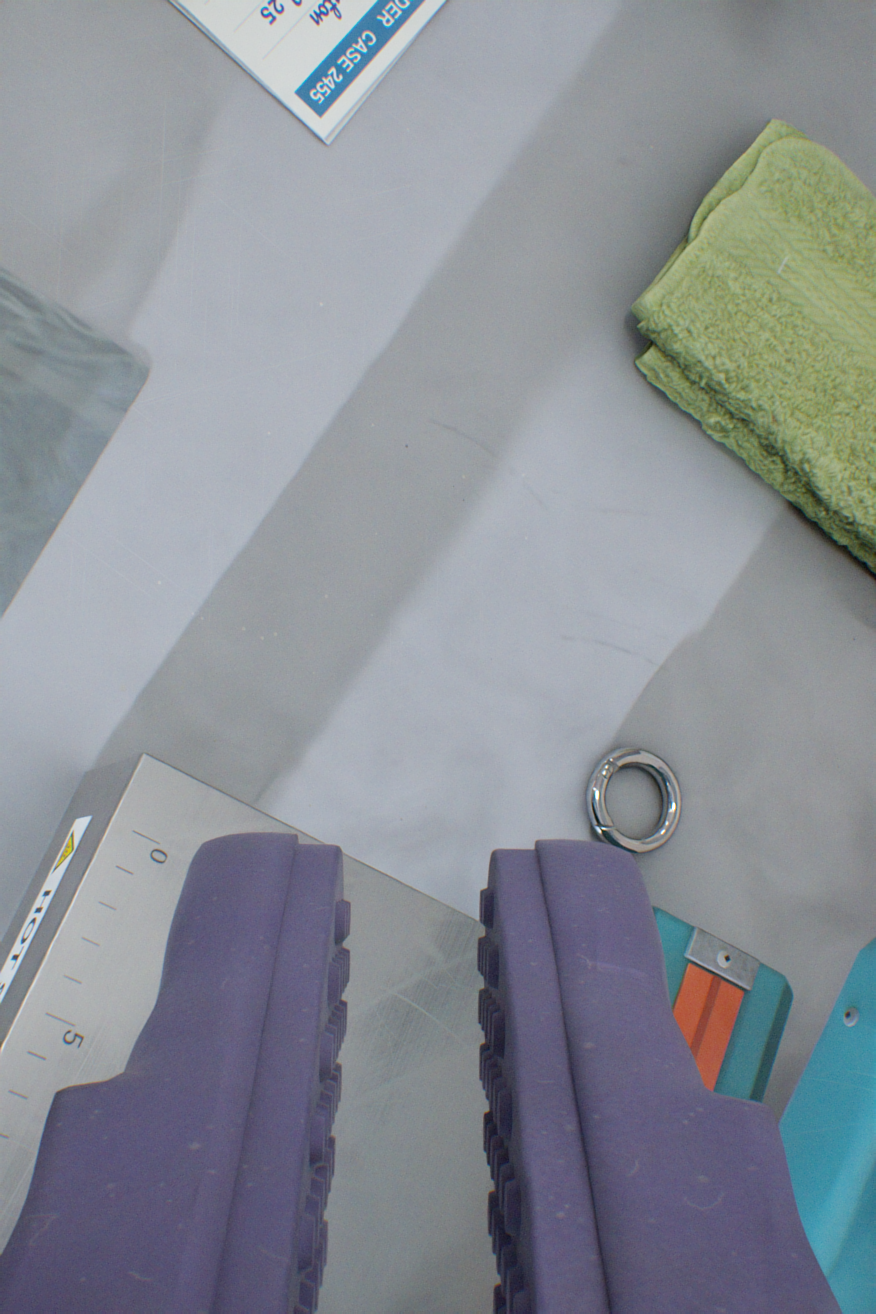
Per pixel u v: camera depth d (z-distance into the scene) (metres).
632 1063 0.089
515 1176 0.086
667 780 0.543
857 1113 0.361
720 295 0.567
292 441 0.506
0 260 0.472
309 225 0.521
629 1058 0.089
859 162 0.642
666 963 0.470
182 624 0.479
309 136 0.527
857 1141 0.358
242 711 0.484
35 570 0.461
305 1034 0.092
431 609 0.519
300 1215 0.079
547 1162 0.081
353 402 0.518
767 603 0.584
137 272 0.491
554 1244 0.075
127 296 0.488
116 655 0.468
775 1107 0.550
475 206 0.553
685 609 0.566
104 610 0.469
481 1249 0.426
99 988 0.391
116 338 0.484
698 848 0.552
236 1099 0.084
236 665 0.485
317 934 0.103
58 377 0.474
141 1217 0.075
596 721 0.541
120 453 0.479
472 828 0.513
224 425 0.496
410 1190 0.420
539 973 0.099
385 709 0.506
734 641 0.574
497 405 0.544
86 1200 0.077
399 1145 0.420
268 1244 0.075
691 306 0.557
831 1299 0.072
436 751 0.512
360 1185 0.414
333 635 0.502
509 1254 0.084
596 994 0.096
